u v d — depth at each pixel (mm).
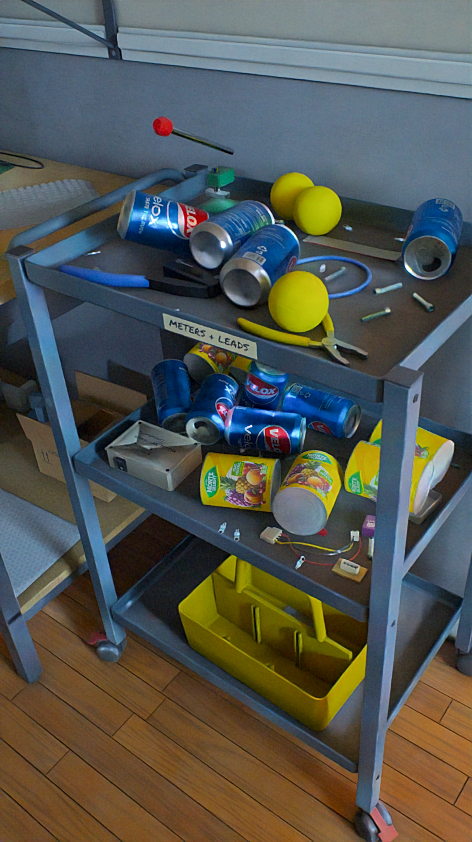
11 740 1366
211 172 1067
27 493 1603
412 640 1322
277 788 1268
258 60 1074
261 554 983
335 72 1019
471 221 1019
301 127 1105
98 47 1253
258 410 1173
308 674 1275
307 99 1075
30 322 1030
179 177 1214
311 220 1003
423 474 1008
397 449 733
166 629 1372
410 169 1034
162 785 1284
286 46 1044
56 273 935
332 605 940
